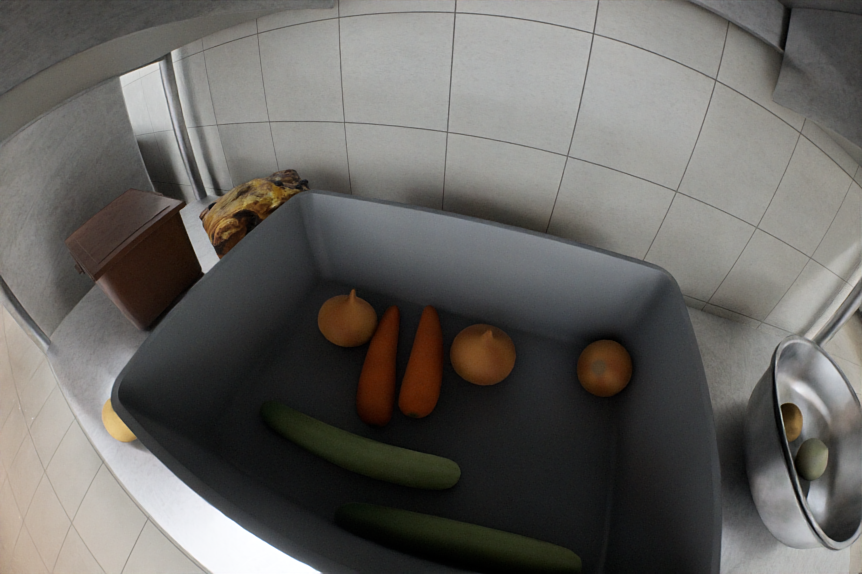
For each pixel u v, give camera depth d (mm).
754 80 232
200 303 280
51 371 444
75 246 324
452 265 423
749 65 222
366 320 384
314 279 482
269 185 463
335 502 267
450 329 443
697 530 135
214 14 177
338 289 489
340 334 367
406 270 452
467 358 349
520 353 417
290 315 436
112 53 153
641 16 261
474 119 458
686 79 291
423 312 438
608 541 227
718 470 154
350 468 273
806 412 261
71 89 190
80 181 423
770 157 287
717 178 359
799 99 147
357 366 392
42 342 300
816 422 236
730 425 312
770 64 199
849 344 604
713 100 289
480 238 388
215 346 305
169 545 289
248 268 345
